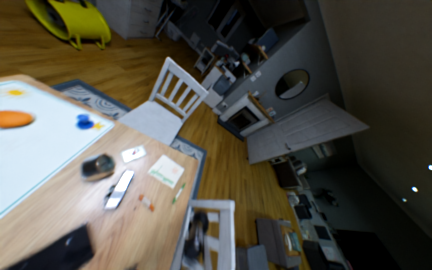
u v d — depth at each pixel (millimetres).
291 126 2095
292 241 1322
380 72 1088
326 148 2961
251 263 981
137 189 369
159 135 812
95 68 1095
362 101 1603
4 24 767
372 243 2471
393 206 2557
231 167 1884
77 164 301
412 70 844
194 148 1516
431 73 756
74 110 352
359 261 2466
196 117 1913
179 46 3029
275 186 2765
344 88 1723
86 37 1047
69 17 867
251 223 1530
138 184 378
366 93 1435
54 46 929
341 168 3671
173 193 444
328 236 2861
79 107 367
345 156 3206
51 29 915
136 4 1391
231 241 357
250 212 1634
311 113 1919
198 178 1312
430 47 685
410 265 2064
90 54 1129
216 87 2067
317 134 1633
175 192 452
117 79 1212
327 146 2889
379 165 2361
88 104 903
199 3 2997
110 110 1004
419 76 827
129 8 1354
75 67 969
